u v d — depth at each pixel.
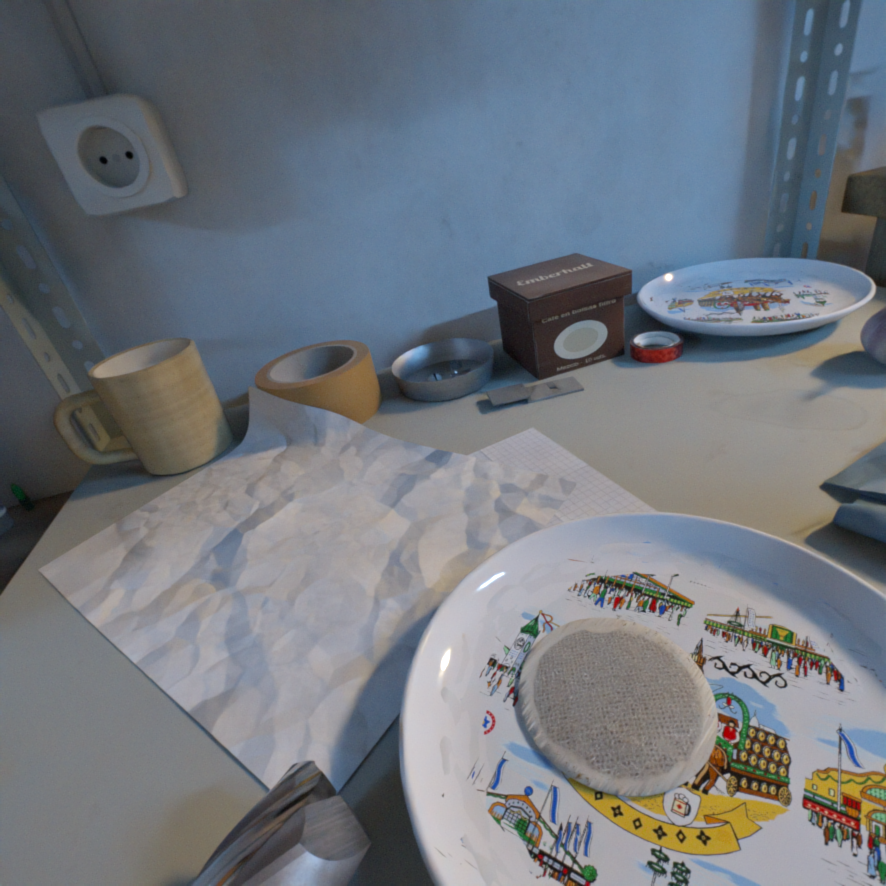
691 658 0.202
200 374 0.410
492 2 0.427
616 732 0.181
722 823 0.157
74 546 0.359
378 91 0.438
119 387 0.374
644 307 0.483
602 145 0.499
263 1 0.395
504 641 0.225
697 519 0.246
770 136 0.531
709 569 0.236
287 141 0.441
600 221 0.533
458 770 0.182
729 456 0.316
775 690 0.187
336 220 0.478
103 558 0.340
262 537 0.328
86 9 0.376
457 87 0.450
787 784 0.163
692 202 0.546
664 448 0.334
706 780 0.167
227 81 0.413
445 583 0.268
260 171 0.447
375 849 0.174
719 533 0.241
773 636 0.205
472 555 0.281
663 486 0.303
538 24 0.441
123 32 0.386
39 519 0.479
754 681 0.191
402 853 0.172
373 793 0.189
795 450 0.310
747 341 0.441
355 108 0.440
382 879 0.167
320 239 0.483
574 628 0.222
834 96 0.482
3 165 0.407
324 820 0.159
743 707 0.184
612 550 0.254
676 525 0.250
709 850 0.152
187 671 0.250
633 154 0.509
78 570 0.334
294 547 0.314
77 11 0.375
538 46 0.448
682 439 0.339
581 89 0.472
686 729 0.180
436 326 0.548
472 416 0.415
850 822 0.152
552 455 0.349
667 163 0.521
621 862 0.154
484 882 0.152
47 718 0.243
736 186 0.548
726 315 0.469
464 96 0.454
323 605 0.270
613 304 0.434
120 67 0.395
